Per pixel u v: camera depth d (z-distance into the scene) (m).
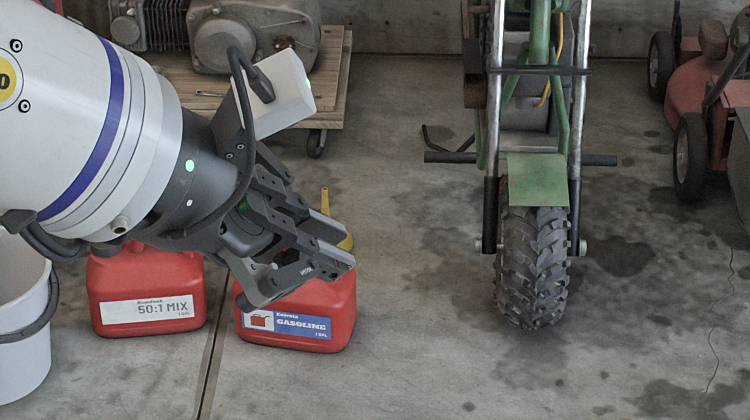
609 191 3.063
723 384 2.516
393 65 3.568
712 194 3.053
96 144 0.612
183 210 0.676
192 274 2.577
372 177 3.111
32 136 0.589
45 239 0.637
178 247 0.700
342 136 3.263
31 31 0.589
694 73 3.220
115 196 0.632
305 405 2.467
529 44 2.501
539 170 2.488
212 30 3.078
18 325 2.374
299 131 3.283
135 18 3.132
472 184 3.086
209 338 2.625
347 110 3.369
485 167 2.822
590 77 3.514
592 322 2.669
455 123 3.316
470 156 2.879
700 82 3.181
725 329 2.651
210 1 3.117
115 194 0.631
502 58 2.487
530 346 2.607
